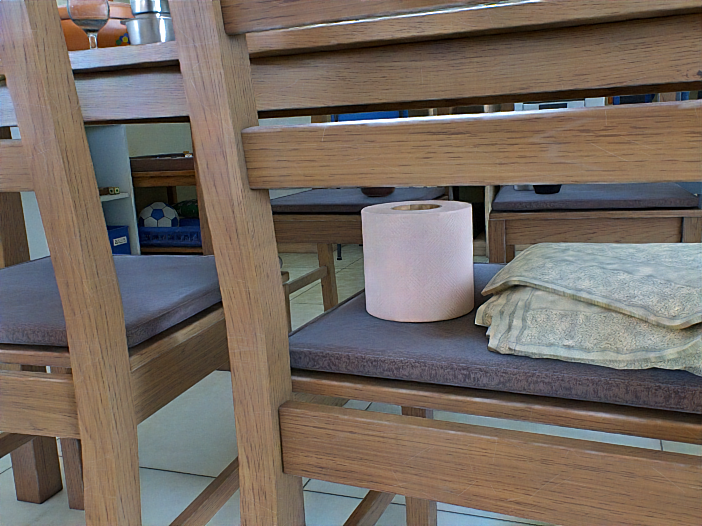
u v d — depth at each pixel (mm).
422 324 629
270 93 931
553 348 519
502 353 540
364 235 655
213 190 523
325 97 905
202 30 482
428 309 628
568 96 1438
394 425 528
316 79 905
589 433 1382
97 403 642
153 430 1506
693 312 476
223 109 497
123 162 3205
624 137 404
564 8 741
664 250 587
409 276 624
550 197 1526
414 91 863
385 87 875
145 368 706
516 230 1543
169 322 741
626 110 400
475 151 442
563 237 1518
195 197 4306
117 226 3269
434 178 459
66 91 582
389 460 536
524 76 815
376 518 810
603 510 474
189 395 1693
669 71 763
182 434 1477
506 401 521
